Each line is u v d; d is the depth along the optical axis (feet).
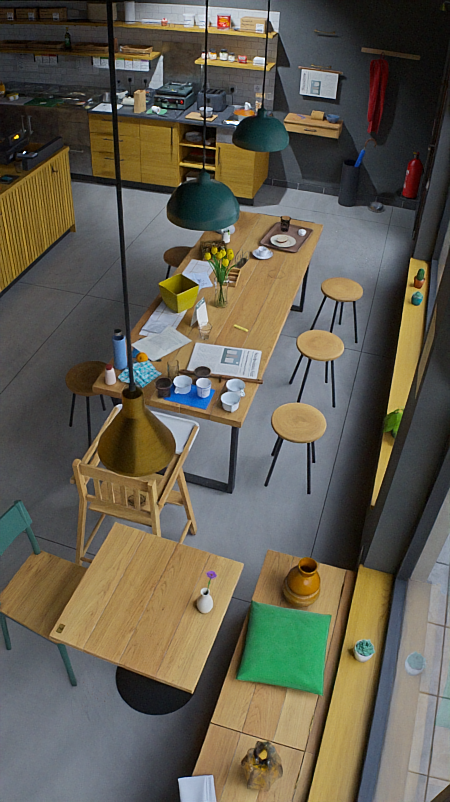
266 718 7.966
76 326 16.977
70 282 18.653
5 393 14.896
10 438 13.785
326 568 9.763
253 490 12.850
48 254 19.915
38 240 18.899
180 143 22.023
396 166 22.229
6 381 15.224
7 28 23.245
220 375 11.599
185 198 10.199
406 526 8.723
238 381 11.349
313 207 22.902
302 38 20.421
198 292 13.789
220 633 10.463
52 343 16.395
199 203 10.125
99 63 22.222
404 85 20.345
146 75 22.948
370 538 9.610
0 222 16.757
